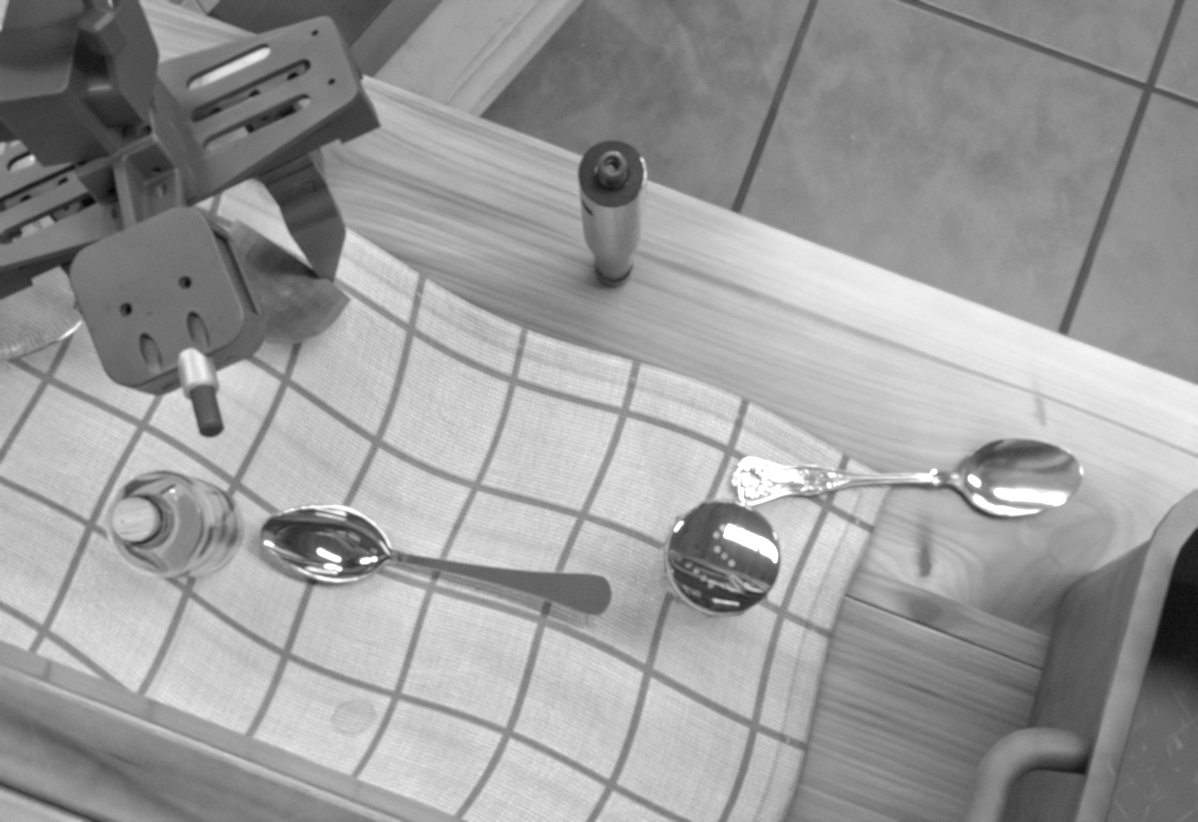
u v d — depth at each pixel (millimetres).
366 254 772
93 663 754
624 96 1705
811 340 770
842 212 1692
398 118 781
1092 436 765
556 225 776
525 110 1703
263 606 757
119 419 766
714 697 752
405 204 777
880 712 753
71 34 578
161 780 317
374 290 771
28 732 318
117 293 570
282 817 317
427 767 750
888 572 759
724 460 762
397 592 758
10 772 318
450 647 755
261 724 752
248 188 776
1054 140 1699
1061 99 1703
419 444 765
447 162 779
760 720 750
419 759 750
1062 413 766
